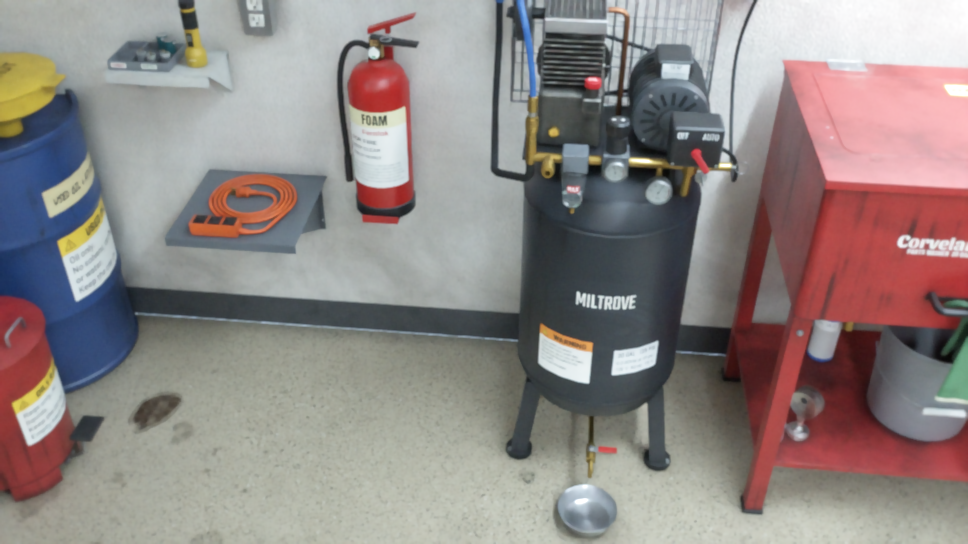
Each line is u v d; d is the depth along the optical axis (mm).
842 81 2030
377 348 2733
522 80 2101
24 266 2334
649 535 2204
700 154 1721
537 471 2360
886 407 2211
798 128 1957
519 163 2418
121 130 2488
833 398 2314
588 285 1980
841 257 1798
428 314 2740
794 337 1934
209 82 2377
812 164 1827
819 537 2200
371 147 2241
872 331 2518
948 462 2148
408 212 2377
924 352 2320
